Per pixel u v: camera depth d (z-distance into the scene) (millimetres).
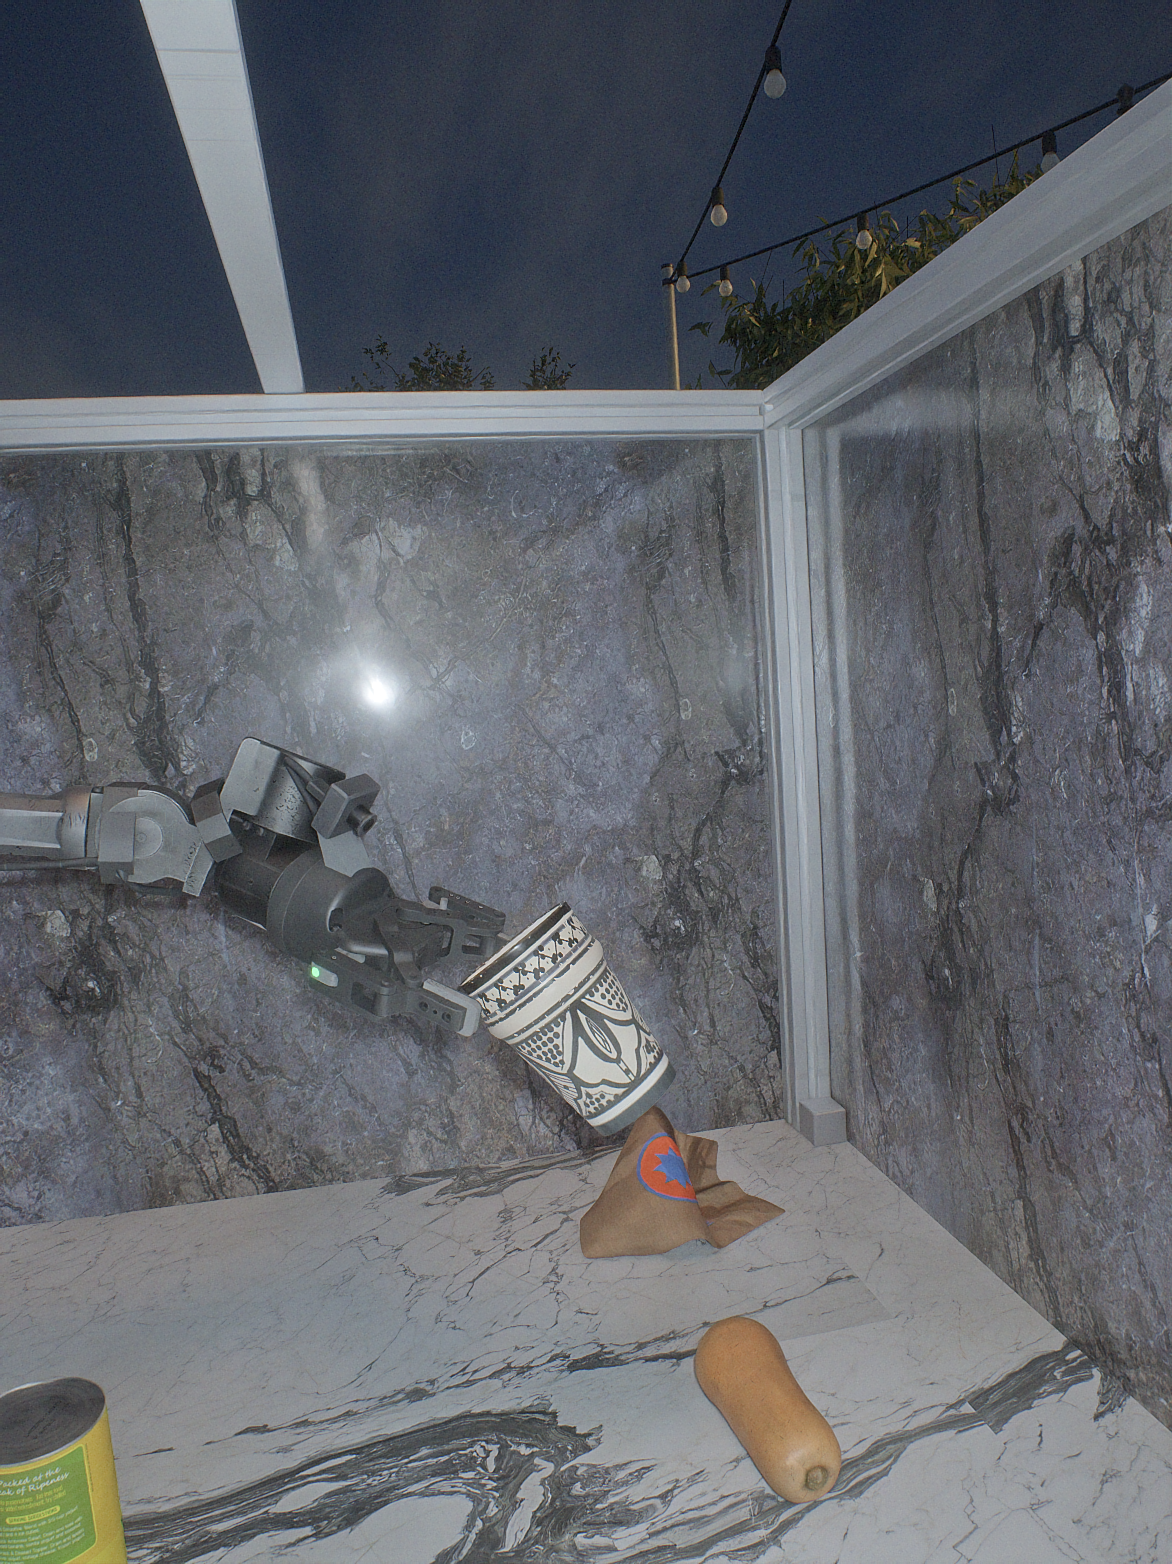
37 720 992
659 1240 895
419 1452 679
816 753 1110
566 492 1078
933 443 841
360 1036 1074
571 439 1067
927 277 754
